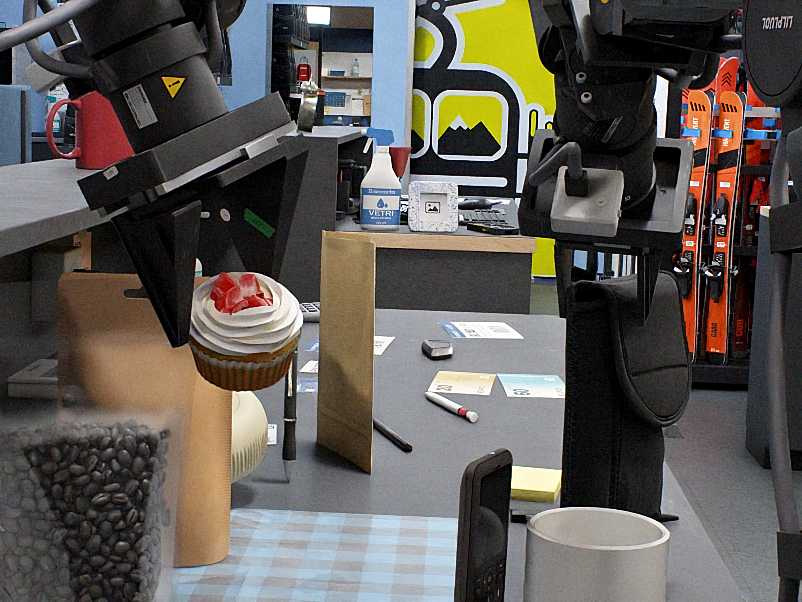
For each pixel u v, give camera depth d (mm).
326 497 1228
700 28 757
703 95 6226
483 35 9996
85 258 1996
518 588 1013
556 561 805
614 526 869
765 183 6964
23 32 598
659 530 839
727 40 737
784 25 522
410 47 9687
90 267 2025
